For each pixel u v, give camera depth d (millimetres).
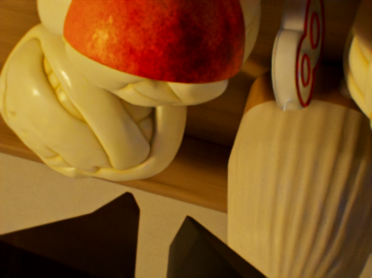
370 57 356
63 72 463
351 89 387
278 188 449
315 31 405
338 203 442
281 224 441
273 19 457
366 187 452
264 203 451
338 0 427
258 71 509
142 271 585
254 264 451
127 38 281
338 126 455
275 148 457
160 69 283
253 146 469
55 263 107
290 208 442
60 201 608
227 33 292
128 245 134
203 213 607
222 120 580
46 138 484
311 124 457
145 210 607
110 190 613
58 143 482
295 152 450
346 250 443
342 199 444
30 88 474
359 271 460
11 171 618
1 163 621
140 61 282
